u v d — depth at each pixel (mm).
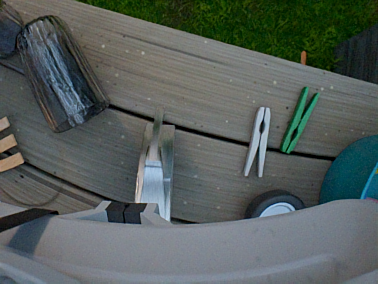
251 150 277
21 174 269
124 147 285
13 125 285
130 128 291
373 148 215
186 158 283
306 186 274
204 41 319
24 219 71
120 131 290
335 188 233
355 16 1204
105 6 1173
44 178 270
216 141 289
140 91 303
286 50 1137
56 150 280
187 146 287
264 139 280
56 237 71
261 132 289
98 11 326
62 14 324
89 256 62
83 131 288
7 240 60
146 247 71
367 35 898
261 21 1184
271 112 299
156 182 195
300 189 273
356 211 70
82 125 290
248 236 74
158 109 249
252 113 298
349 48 1000
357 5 1219
